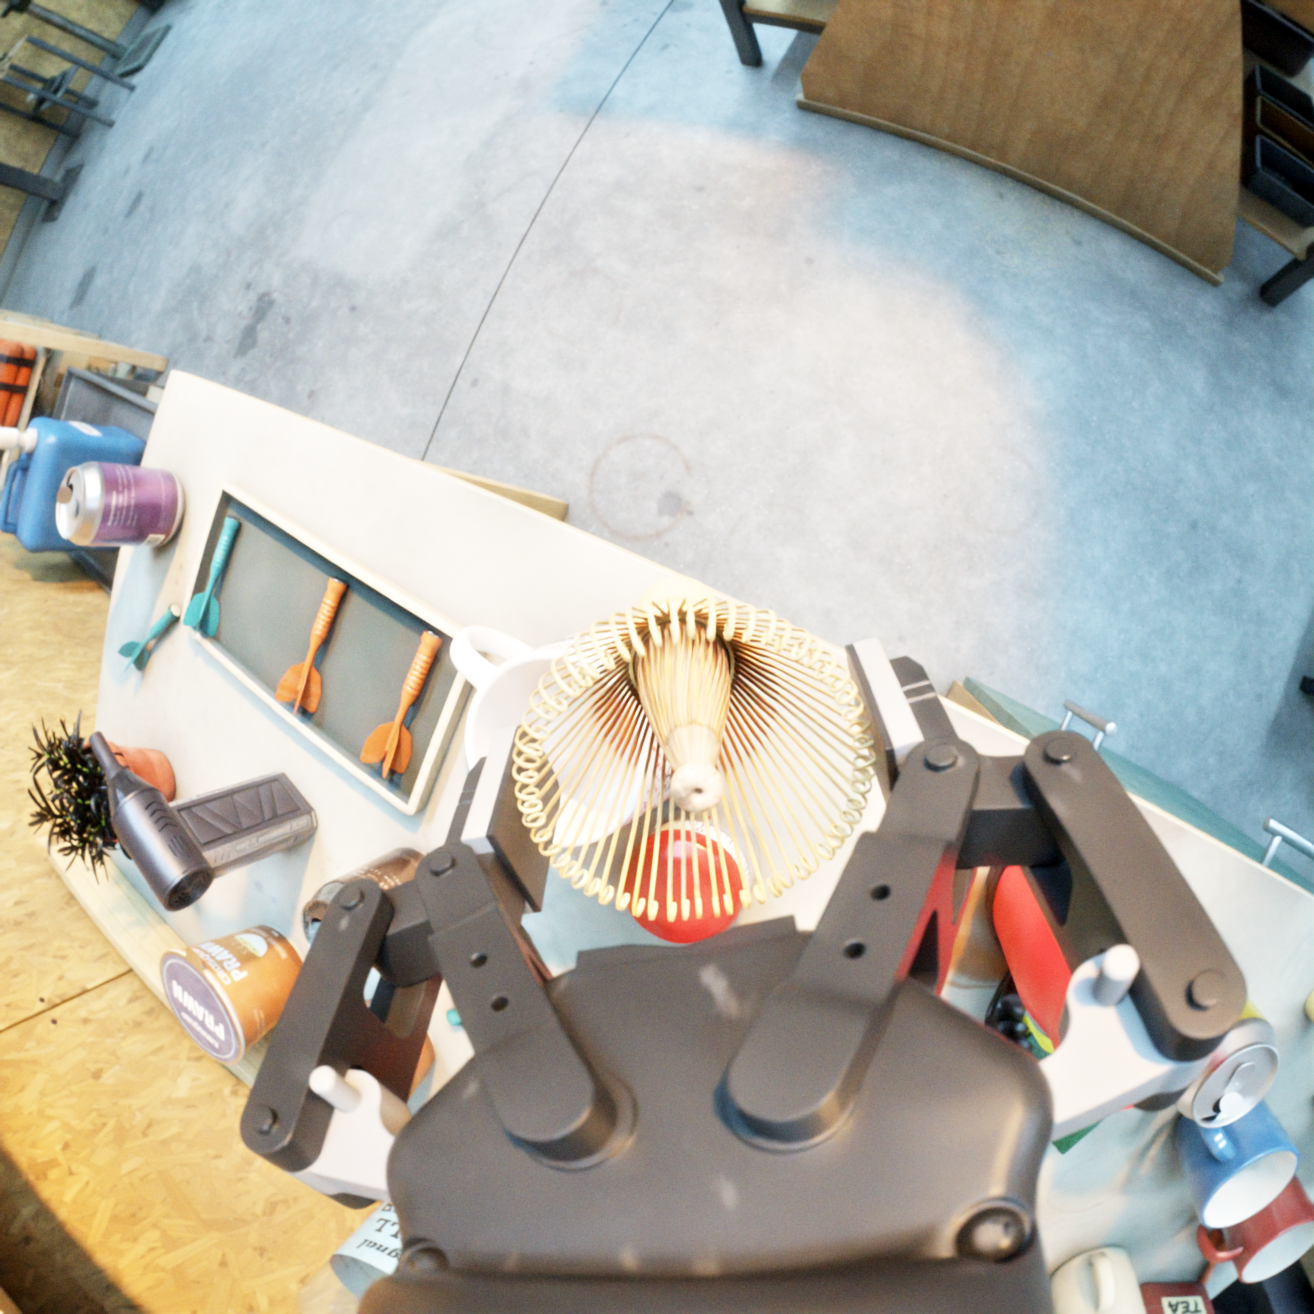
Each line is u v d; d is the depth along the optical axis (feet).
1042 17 1.841
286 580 1.505
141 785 1.160
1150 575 3.476
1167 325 3.253
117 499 1.358
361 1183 0.236
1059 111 2.497
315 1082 0.267
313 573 1.480
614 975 0.298
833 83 3.273
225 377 5.177
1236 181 2.069
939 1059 0.216
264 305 5.011
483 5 4.249
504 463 4.478
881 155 3.634
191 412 1.602
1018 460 3.651
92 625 3.398
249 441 1.535
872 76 3.029
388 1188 0.220
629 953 0.311
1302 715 3.184
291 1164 0.237
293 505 1.501
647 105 3.996
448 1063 1.529
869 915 0.264
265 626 1.536
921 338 3.730
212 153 5.245
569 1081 0.225
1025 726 2.151
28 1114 0.897
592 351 4.263
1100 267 3.338
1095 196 3.081
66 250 6.298
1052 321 3.488
